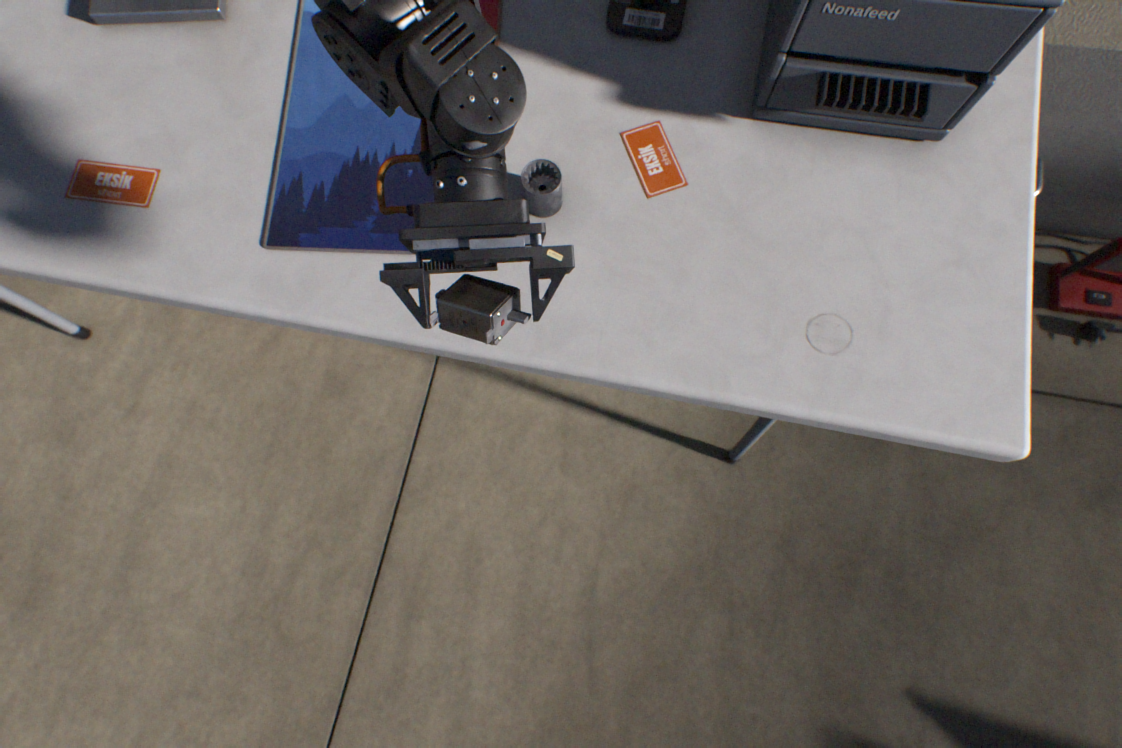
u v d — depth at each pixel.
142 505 1.400
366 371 1.470
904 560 1.330
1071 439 1.390
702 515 1.363
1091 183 1.352
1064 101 1.169
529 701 1.274
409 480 1.399
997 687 1.265
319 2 0.455
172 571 1.361
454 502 1.383
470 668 1.293
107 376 1.481
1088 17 1.016
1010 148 0.748
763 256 0.720
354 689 1.289
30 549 1.381
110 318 1.520
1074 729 1.245
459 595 1.331
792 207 0.735
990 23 0.600
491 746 1.255
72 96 0.797
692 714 1.261
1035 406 1.411
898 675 1.273
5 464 1.432
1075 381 1.424
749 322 0.698
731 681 1.275
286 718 1.279
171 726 1.282
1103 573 1.317
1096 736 1.241
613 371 0.687
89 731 1.285
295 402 1.454
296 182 0.757
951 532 1.343
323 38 0.449
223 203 0.754
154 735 1.279
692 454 1.399
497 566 1.344
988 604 1.305
